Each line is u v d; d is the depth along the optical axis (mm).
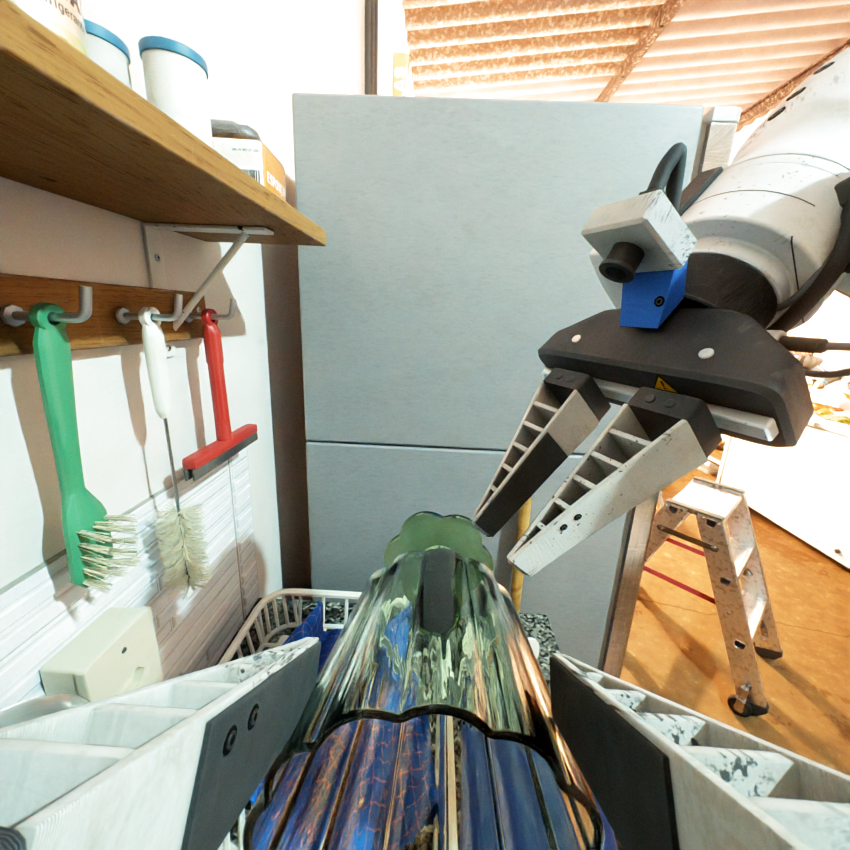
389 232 611
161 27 422
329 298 639
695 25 2622
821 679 1654
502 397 672
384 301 638
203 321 456
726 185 195
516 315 637
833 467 2464
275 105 703
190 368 500
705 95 3488
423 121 571
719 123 560
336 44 1046
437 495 723
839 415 2734
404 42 2437
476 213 600
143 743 61
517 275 621
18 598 299
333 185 597
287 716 95
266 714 83
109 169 250
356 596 636
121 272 386
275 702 88
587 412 217
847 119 184
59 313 273
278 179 443
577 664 109
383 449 703
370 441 700
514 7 2347
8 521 294
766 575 2340
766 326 195
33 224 301
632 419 184
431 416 685
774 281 181
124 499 403
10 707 272
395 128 575
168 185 278
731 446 3322
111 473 385
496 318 639
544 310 633
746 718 1475
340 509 737
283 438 816
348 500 732
